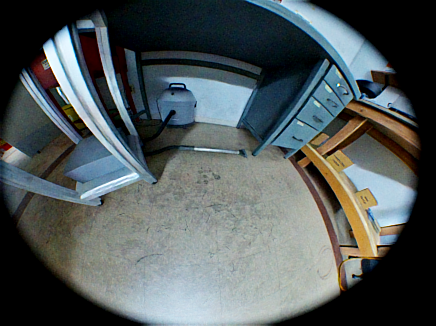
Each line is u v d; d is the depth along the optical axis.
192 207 0.362
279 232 0.293
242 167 0.602
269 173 0.602
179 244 0.230
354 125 0.237
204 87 0.697
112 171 0.262
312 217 0.346
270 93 0.515
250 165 0.631
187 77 0.595
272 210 0.391
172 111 0.598
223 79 0.626
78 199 0.143
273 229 0.308
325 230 0.255
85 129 0.612
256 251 0.225
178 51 0.368
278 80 0.403
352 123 0.248
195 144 0.701
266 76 0.502
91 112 0.080
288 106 0.391
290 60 0.216
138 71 0.427
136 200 0.324
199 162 0.571
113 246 0.143
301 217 0.353
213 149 0.642
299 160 0.848
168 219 0.301
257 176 0.563
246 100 0.817
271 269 0.144
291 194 0.483
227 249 0.235
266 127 0.610
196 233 0.278
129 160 0.222
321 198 0.471
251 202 0.420
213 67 0.493
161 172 0.466
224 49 0.308
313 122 0.373
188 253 0.207
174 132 0.785
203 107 0.896
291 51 0.144
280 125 0.441
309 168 0.773
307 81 0.208
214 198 0.413
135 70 0.438
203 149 0.631
